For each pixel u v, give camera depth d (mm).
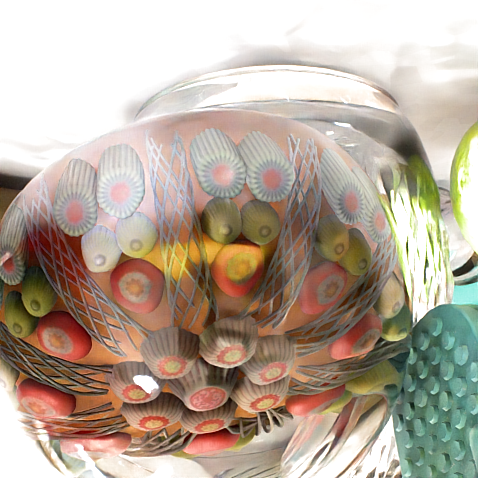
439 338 115
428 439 113
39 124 248
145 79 216
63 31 187
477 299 718
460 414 105
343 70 214
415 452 116
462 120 257
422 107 244
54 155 279
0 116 240
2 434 616
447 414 110
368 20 186
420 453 115
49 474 634
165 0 174
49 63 204
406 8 181
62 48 196
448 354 112
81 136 260
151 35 190
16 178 305
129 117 244
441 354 114
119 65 207
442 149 287
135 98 229
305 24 187
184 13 180
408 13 184
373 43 199
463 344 108
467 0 179
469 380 106
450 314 113
